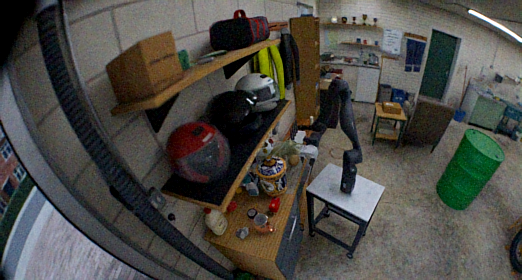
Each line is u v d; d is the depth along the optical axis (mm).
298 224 1439
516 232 1433
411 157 2661
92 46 191
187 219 837
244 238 971
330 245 1741
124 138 437
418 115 2266
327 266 1587
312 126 1185
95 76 250
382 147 2832
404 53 3365
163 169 660
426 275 1428
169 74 344
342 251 1691
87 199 288
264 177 1024
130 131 459
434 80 3723
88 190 294
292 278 1506
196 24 619
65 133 187
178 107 690
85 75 210
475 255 1466
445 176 1992
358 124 3322
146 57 257
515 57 2223
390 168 2493
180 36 559
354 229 1859
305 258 1648
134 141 486
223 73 963
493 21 1440
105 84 301
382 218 1937
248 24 619
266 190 1127
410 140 2731
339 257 1648
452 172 1837
